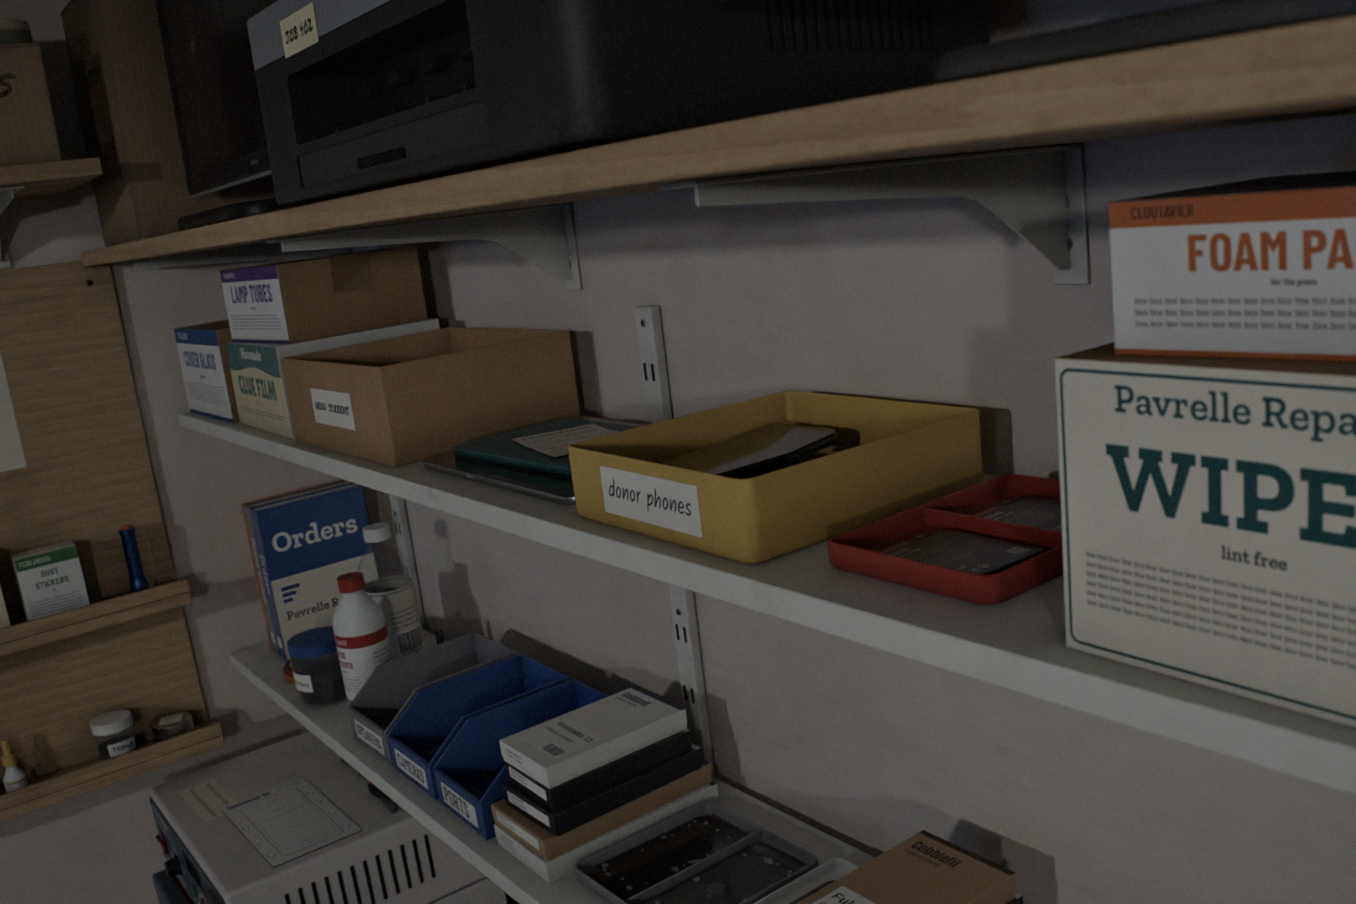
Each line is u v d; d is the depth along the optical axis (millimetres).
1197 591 435
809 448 806
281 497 1610
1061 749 807
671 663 1183
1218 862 723
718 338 1007
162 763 1535
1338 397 375
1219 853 722
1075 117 325
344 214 751
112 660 1551
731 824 1044
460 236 1083
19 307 1438
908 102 371
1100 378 450
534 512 822
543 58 523
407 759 1190
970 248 774
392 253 1311
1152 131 516
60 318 1469
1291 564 402
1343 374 374
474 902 1455
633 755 1032
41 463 1473
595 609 1281
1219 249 416
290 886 1303
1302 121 586
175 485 1592
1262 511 406
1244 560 416
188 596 1536
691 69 550
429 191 648
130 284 1528
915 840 845
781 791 1082
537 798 1009
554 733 1045
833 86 606
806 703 1023
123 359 1522
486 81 564
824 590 599
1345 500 381
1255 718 412
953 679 875
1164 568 445
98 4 1266
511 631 1462
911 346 835
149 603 1506
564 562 1312
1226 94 290
